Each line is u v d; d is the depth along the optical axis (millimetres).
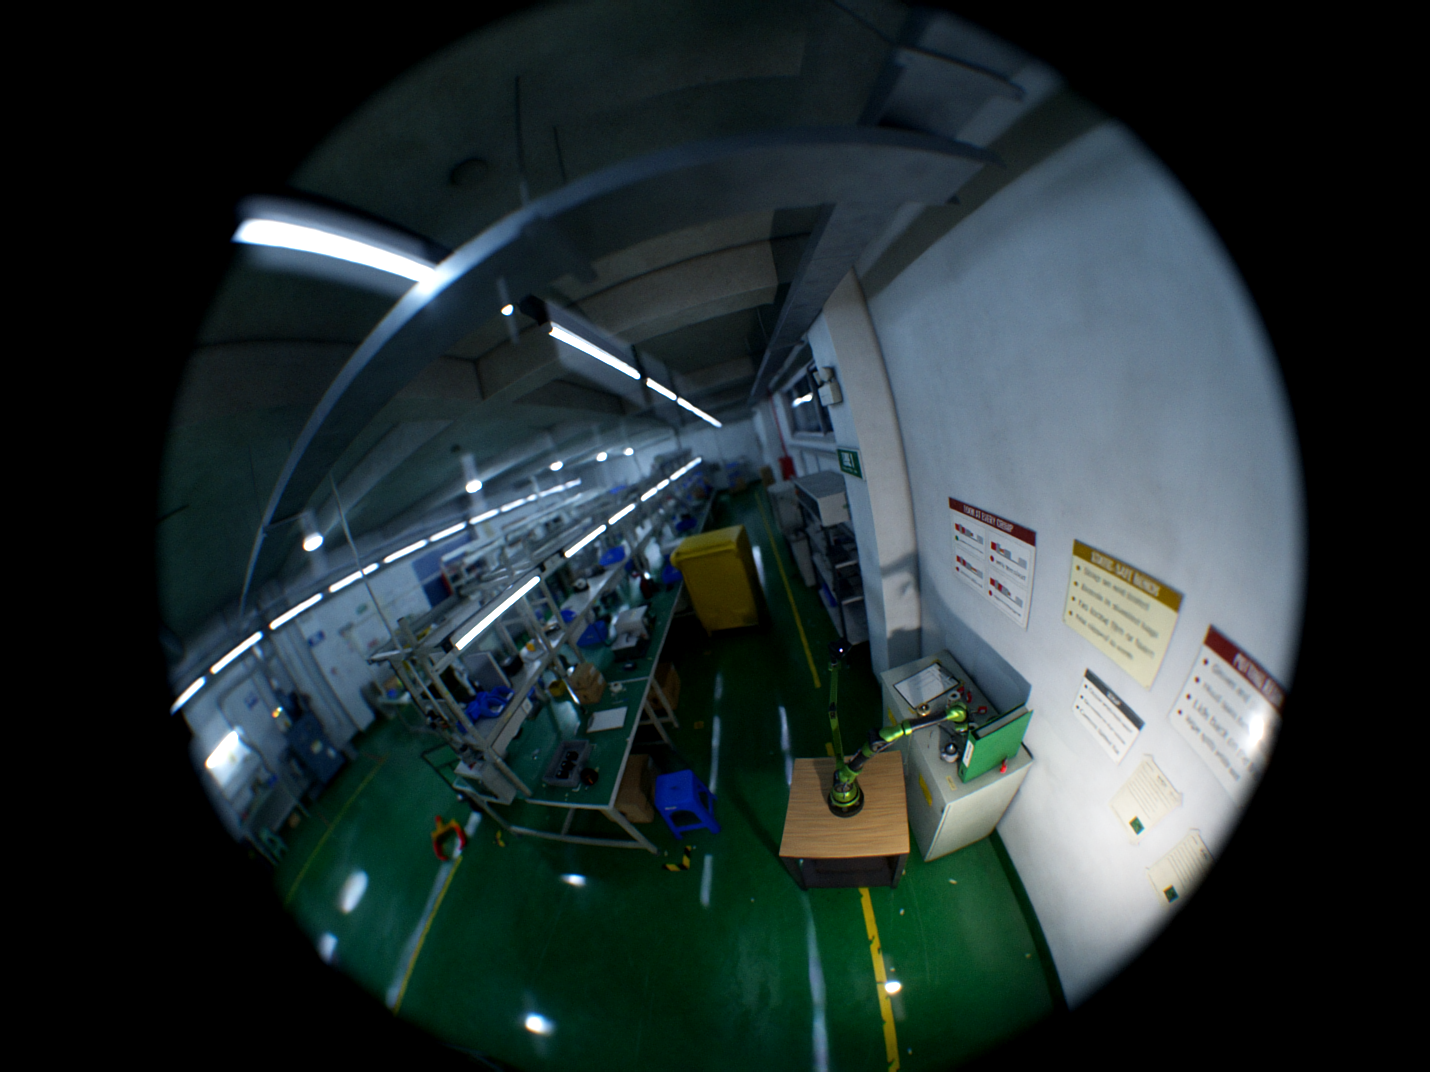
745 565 4005
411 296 351
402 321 366
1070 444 617
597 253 492
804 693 2994
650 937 1113
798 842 1109
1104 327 351
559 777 1673
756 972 836
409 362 503
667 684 3229
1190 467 235
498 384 1672
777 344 2168
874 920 982
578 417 3488
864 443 1767
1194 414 189
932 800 1087
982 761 926
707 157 301
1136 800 289
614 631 3569
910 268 999
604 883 1515
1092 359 433
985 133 256
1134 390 341
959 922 748
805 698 2928
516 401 2060
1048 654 851
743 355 4261
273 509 487
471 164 342
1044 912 442
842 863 1258
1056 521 752
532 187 578
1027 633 979
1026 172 262
